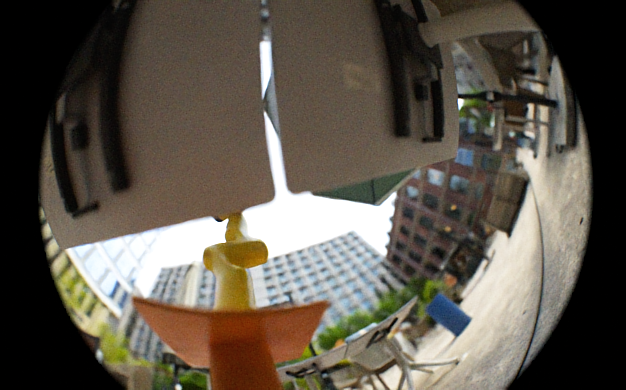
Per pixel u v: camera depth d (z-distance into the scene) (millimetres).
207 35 129
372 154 309
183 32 108
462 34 132
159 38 91
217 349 152
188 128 170
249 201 239
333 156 275
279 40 176
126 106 106
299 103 224
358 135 282
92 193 96
